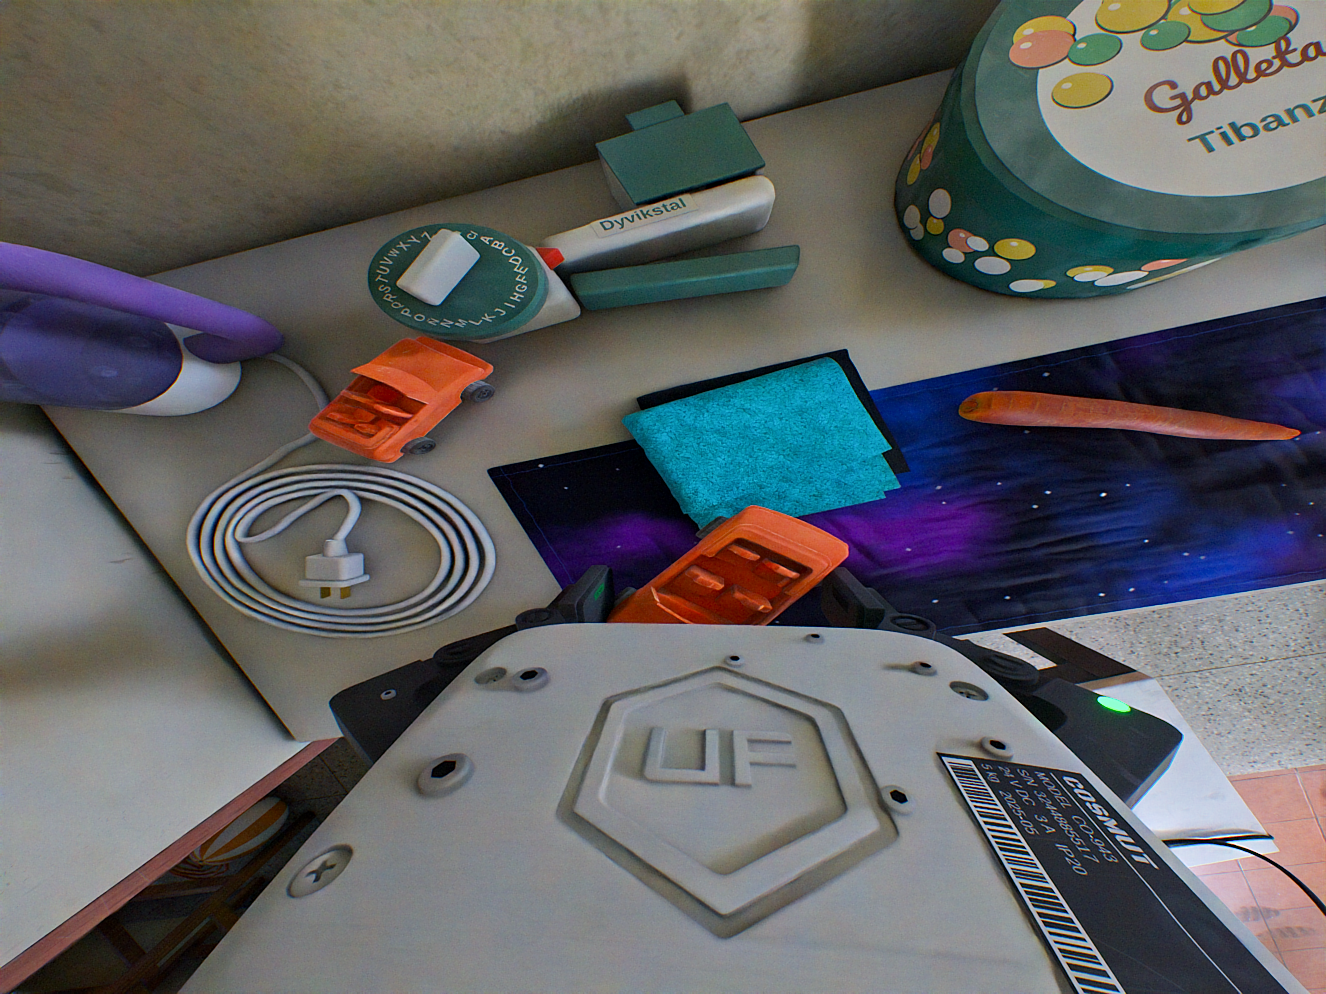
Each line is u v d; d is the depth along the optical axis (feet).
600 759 0.182
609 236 0.652
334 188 0.708
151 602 0.893
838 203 0.732
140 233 0.723
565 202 0.753
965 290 0.745
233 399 0.840
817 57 0.642
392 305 0.645
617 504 0.834
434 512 0.844
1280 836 3.933
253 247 0.809
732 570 0.541
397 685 0.315
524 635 0.301
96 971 3.969
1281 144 0.505
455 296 0.638
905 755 0.182
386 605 0.897
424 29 0.503
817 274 0.752
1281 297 0.724
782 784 0.170
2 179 0.583
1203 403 0.754
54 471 0.862
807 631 0.295
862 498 0.787
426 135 0.644
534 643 0.289
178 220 0.711
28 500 0.809
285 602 0.886
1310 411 0.748
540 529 0.850
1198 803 1.367
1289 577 0.796
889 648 0.272
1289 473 0.766
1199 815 1.373
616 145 0.630
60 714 0.715
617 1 0.513
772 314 0.767
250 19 0.461
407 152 0.667
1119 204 0.523
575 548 0.853
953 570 0.824
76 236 0.703
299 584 0.820
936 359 0.766
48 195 0.620
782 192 0.734
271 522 0.879
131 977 2.979
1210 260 0.624
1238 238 0.528
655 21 0.545
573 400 0.809
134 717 0.789
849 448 0.738
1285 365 0.738
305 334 0.812
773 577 0.517
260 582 0.890
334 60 0.517
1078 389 0.760
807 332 0.769
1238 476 0.771
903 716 0.207
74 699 0.737
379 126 0.614
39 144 0.547
